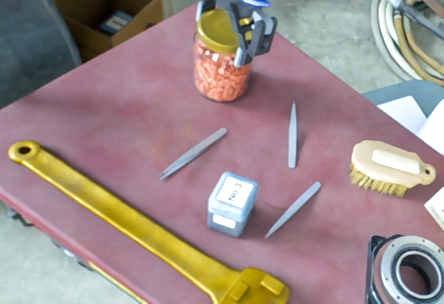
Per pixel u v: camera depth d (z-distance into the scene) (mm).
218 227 537
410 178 655
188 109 624
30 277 936
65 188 496
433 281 599
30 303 914
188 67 660
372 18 1812
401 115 1210
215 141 614
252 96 678
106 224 506
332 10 1774
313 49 1618
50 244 981
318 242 597
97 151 544
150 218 528
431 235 676
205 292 500
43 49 845
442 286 579
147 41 655
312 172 650
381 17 1802
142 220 511
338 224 623
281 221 577
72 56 906
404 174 654
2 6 758
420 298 552
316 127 696
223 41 556
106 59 614
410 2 1863
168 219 536
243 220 509
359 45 1729
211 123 626
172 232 530
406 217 675
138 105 597
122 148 558
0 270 922
